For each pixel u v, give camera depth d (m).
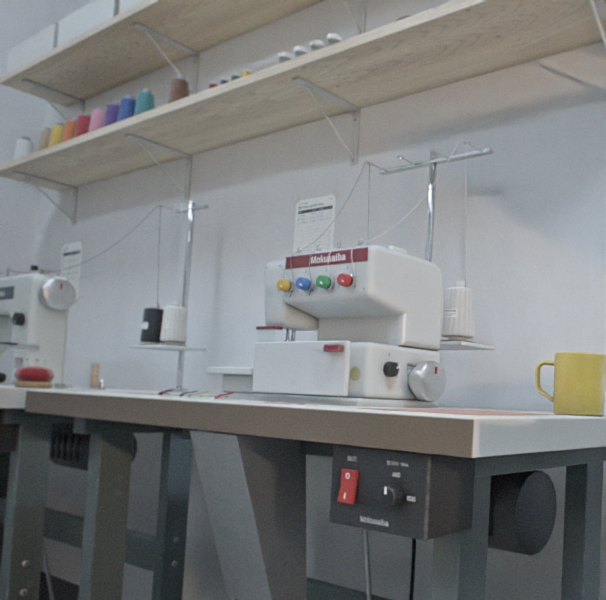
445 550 0.779
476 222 1.425
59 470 2.345
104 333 2.240
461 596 0.773
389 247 1.142
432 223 1.385
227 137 1.866
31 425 1.415
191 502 1.911
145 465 2.052
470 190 1.440
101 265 2.281
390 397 1.072
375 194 1.594
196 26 1.891
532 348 1.328
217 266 1.919
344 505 0.778
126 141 1.931
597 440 0.914
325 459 1.626
